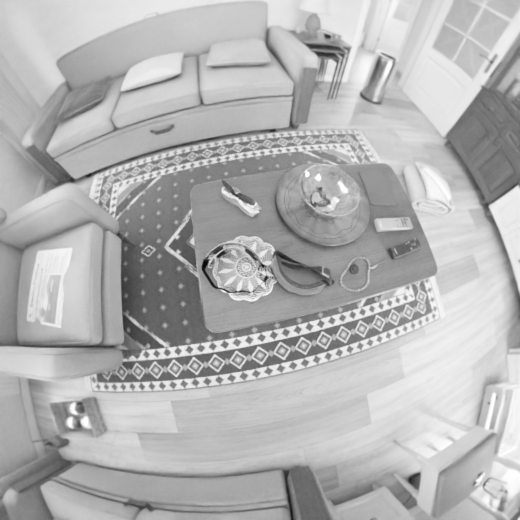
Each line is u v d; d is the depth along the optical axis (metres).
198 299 1.079
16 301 0.657
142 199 1.279
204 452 0.827
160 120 1.124
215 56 1.016
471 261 1.146
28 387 0.842
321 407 0.908
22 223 0.597
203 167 1.352
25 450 0.542
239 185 0.765
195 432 0.865
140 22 0.833
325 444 0.838
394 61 1.186
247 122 1.308
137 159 1.411
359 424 0.866
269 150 1.398
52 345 0.588
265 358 0.987
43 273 0.659
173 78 1.072
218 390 0.942
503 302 1.033
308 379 0.958
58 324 0.595
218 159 1.373
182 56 1.106
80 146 1.065
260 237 0.698
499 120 0.808
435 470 0.435
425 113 1.669
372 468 0.761
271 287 0.647
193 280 1.111
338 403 0.911
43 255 0.685
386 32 1.897
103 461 0.749
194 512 0.468
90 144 1.087
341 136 1.465
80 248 0.698
